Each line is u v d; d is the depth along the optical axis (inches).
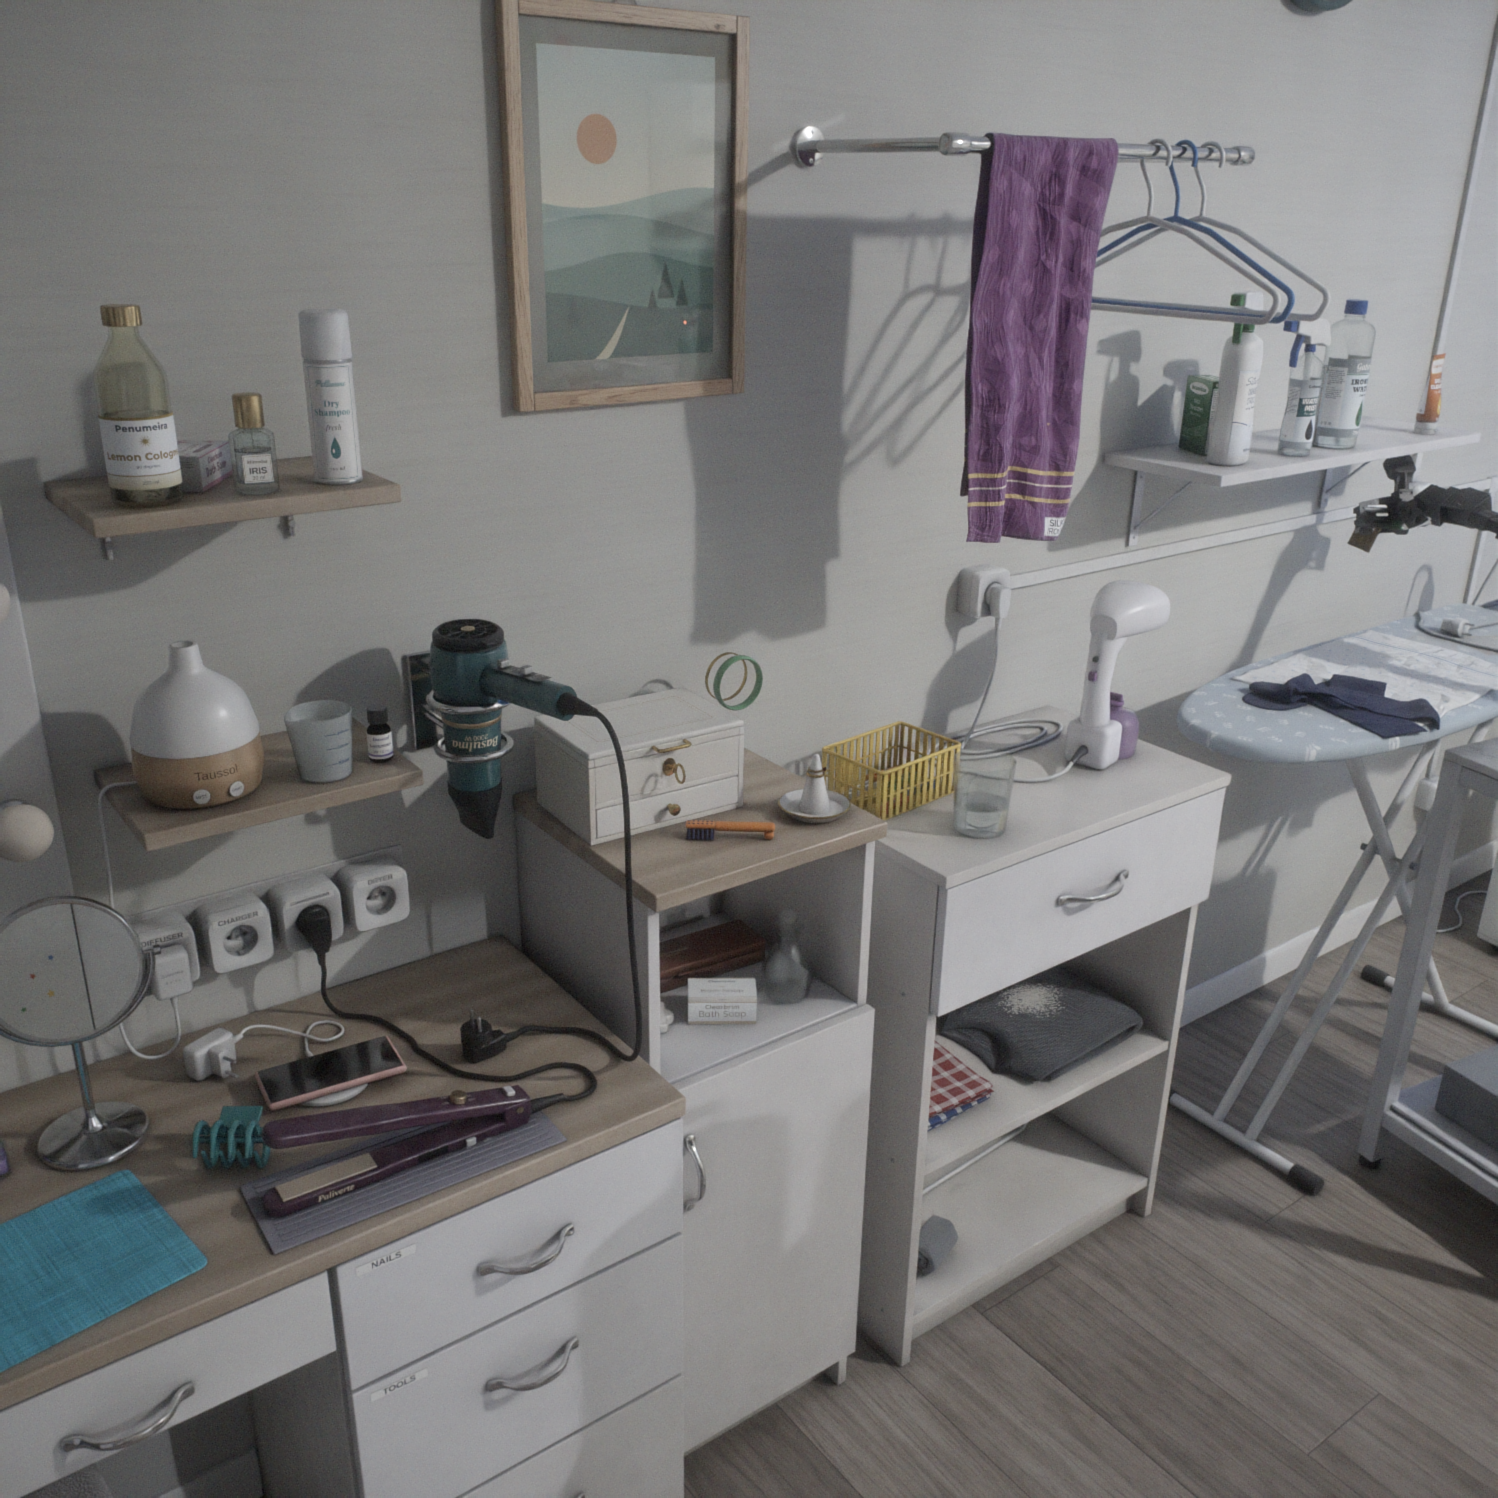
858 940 73.33
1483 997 127.11
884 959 78.69
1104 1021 92.12
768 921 79.98
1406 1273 94.38
